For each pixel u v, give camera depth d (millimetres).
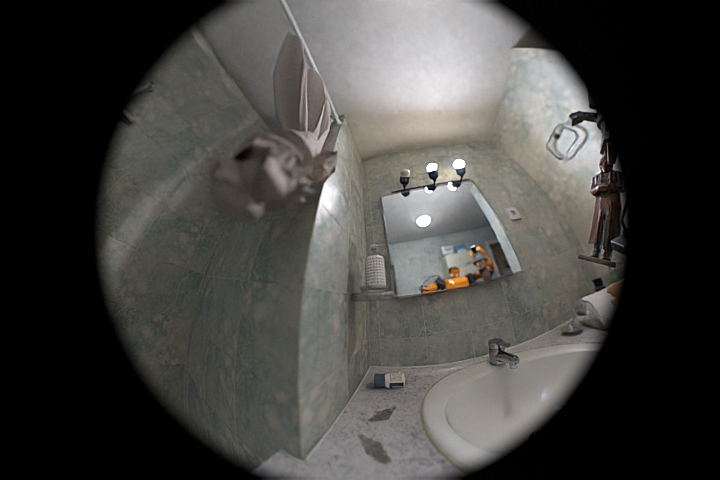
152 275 183
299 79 255
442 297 496
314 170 286
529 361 156
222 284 302
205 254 410
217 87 367
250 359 163
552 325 220
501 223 512
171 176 267
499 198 606
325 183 371
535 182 541
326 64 522
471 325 393
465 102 663
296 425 87
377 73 585
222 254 393
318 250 284
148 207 188
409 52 448
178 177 297
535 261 381
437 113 788
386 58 497
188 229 347
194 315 284
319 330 220
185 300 279
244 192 137
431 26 284
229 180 125
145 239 175
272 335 182
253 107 669
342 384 224
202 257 394
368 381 315
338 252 383
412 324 481
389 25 318
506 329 321
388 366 414
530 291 340
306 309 205
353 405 200
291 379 134
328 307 272
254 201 159
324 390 167
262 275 262
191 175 355
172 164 263
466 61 412
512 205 554
